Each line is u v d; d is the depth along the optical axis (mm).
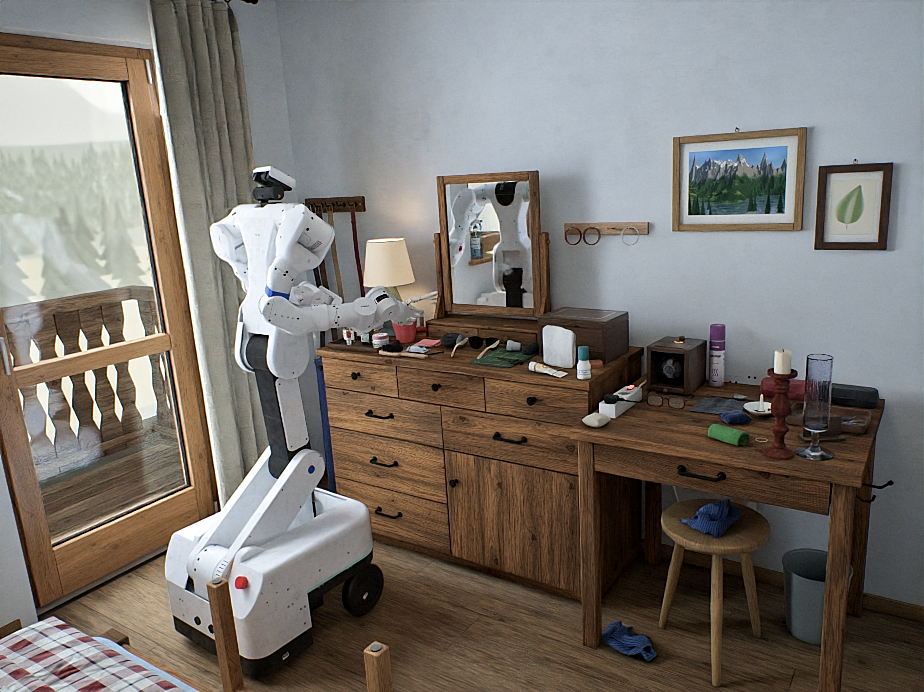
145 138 2929
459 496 2720
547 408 2408
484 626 2483
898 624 2364
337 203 3303
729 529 2144
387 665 1722
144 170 2937
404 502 2893
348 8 3099
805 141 2224
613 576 2669
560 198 2750
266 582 2194
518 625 2477
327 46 3211
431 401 2689
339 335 3590
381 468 2922
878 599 2425
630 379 2614
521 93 2740
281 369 2343
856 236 2216
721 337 2440
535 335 2708
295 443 2490
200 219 2871
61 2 2545
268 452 2560
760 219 2360
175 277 3096
